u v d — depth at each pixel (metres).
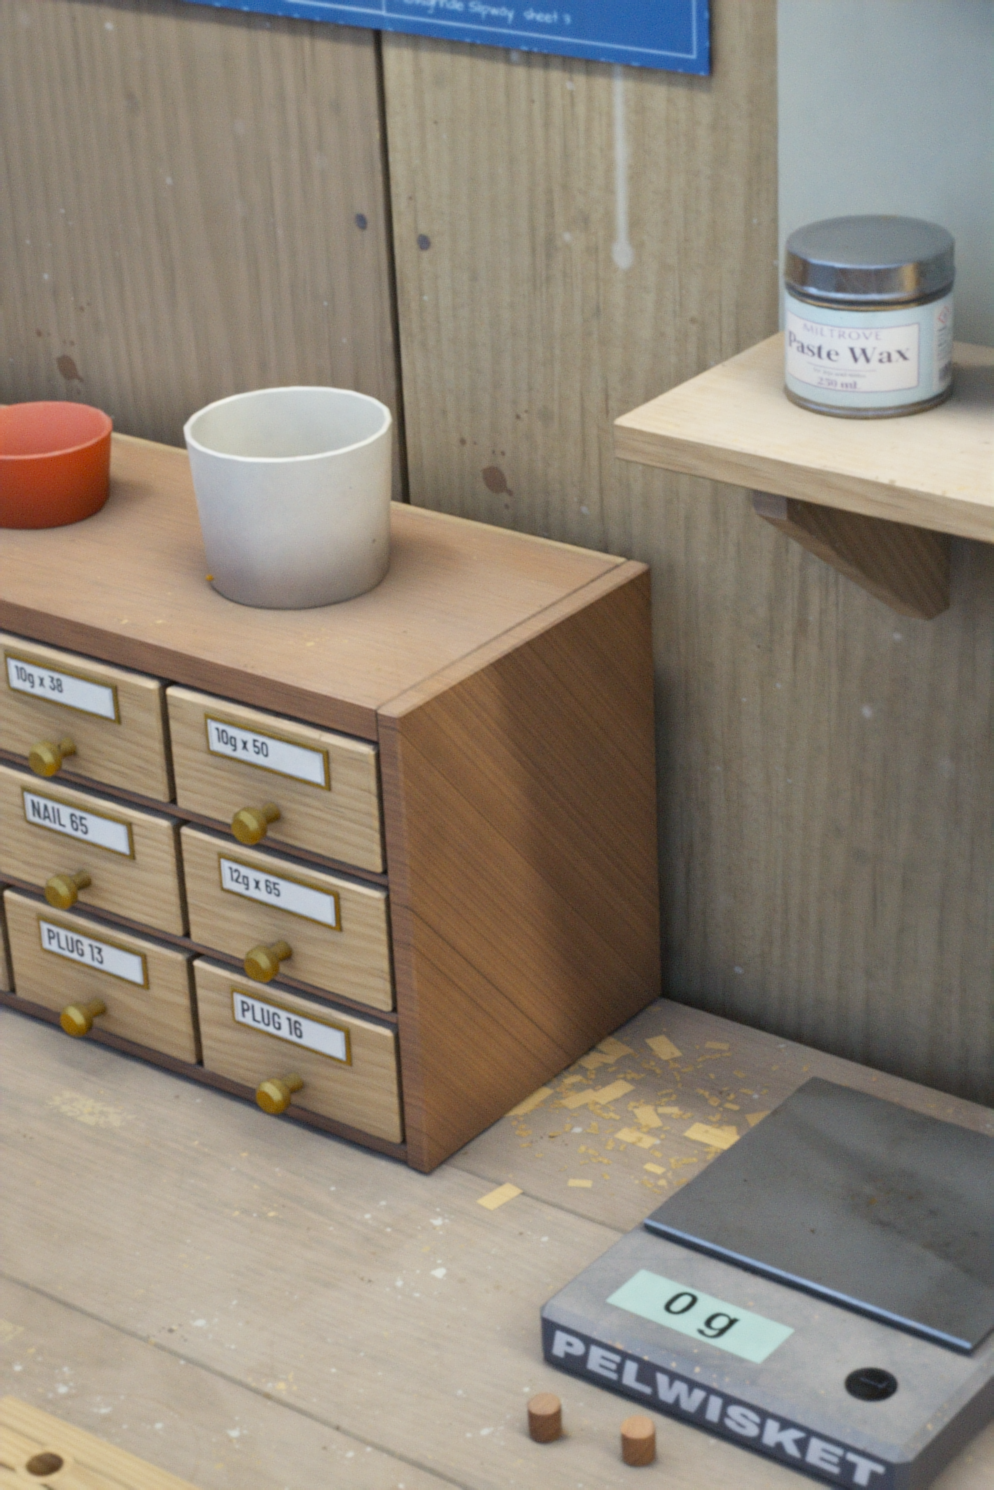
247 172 1.783
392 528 1.741
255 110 1.761
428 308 1.739
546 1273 1.569
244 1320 1.546
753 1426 1.431
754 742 1.716
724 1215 1.534
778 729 1.702
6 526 1.765
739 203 1.587
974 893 1.664
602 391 1.686
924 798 1.660
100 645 1.647
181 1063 1.741
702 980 1.807
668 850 1.785
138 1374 1.512
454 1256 1.586
